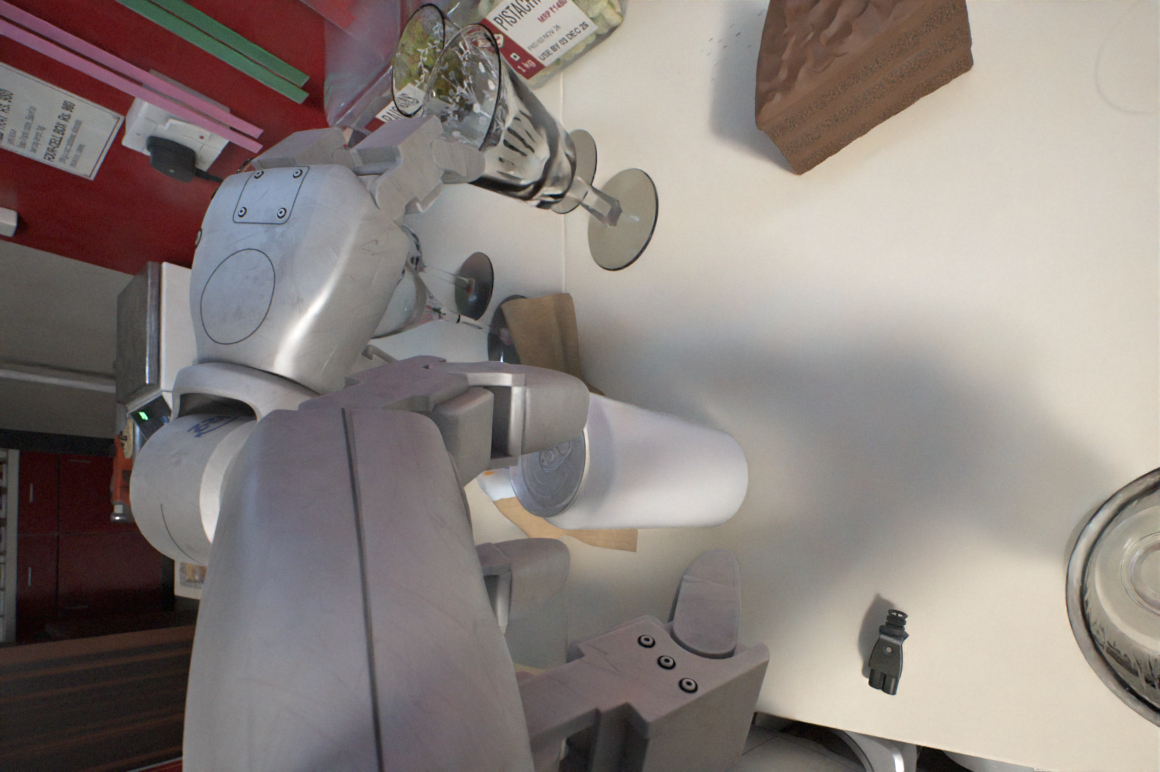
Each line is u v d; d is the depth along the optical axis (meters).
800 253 0.365
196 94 0.684
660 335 0.433
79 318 1.438
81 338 1.582
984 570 0.300
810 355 0.360
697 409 0.412
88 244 1.040
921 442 0.320
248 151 0.794
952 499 0.310
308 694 0.061
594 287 0.476
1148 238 0.263
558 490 0.270
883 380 0.333
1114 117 0.271
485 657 0.074
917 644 0.320
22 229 0.986
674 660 0.106
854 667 0.341
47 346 1.644
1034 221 0.289
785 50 0.302
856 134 0.337
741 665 0.109
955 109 0.312
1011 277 0.295
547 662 0.503
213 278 0.221
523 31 0.449
